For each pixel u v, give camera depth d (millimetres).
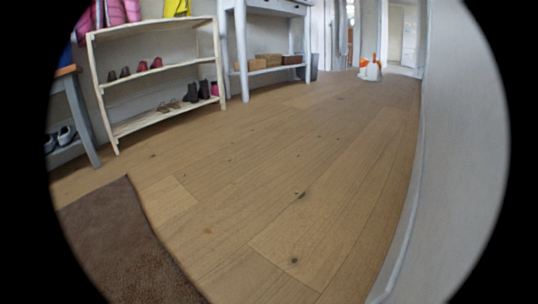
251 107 1208
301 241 384
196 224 423
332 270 314
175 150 751
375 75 2001
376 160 645
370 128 890
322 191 525
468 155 100
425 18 2376
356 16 3172
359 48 3471
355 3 3045
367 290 263
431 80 651
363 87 1755
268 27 1588
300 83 1860
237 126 947
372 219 418
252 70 1288
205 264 328
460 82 153
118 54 774
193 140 828
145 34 857
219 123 992
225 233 405
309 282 296
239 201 500
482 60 87
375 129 879
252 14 1405
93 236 324
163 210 455
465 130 119
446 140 219
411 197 355
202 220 436
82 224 346
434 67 570
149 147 781
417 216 254
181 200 495
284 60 1542
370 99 1364
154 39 914
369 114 1066
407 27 4671
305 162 656
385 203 459
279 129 899
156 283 262
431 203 199
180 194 517
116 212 414
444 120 262
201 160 681
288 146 756
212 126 961
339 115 1049
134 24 597
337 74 2473
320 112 1094
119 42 752
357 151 705
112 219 389
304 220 438
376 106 1210
